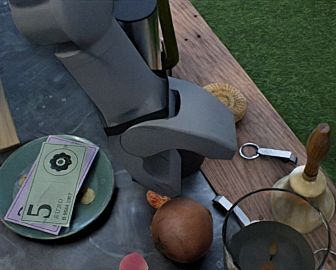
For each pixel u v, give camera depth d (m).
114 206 0.761
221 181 0.780
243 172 0.787
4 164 0.783
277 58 2.158
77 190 0.752
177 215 0.667
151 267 0.711
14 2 0.527
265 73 2.108
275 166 0.792
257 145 0.813
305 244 0.596
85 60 0.540
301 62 2.143
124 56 0.556
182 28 0.952
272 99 2.044
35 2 0.511
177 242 0.663
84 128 0.837
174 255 0.673
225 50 0.921
